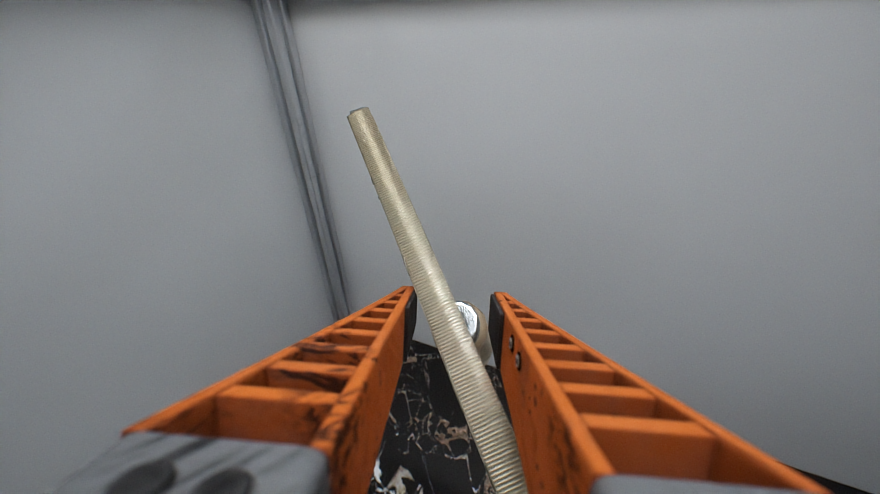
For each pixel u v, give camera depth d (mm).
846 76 256
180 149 366
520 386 64
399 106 421
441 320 89
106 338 337
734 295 365
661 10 281
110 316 337
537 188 399
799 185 299
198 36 361
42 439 308
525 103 359
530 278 464
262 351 522
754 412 422
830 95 265
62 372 312
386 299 91
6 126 255
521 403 62
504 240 452
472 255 486
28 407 295
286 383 50
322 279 618
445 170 438
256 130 443
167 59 340
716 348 403
